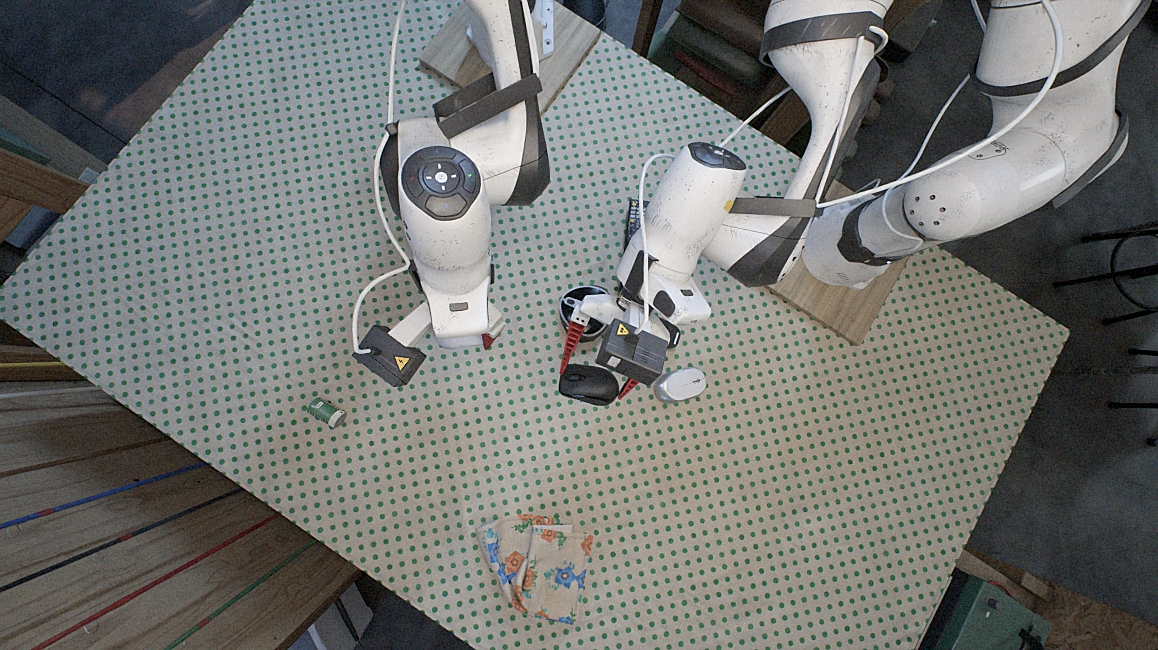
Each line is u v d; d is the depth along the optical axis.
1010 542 1.660
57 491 0.917
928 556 0.813
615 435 0.813
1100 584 1.656
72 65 1.716
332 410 0.768
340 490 0.779
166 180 0.832
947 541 0.818
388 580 0.764
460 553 0.775
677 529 0.798
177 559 0.941
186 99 0.854
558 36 0.889
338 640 1.289
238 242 0.824
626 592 0.780
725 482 0.812
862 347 0.856
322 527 0.770
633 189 0.874
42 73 1.707
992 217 0.487
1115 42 0.403
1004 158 0.475
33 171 0.918
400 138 0.414
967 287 0.882
